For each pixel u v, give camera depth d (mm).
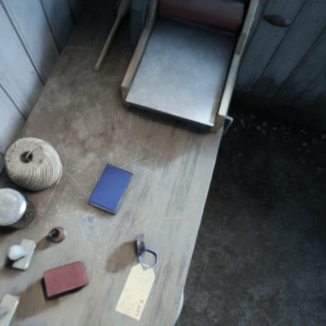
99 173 758
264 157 1679
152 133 804
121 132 799
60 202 729
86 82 843
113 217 725
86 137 788
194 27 826
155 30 814
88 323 647
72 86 836
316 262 1508
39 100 816
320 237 1550
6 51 688
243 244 1515
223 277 1458
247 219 1558
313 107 1600
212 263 1476
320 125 1725
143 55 785
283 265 1493
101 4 938
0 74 685
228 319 1398
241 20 756
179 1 761
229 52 805
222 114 723
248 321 1400
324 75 1374
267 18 902
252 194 1604
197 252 1489
